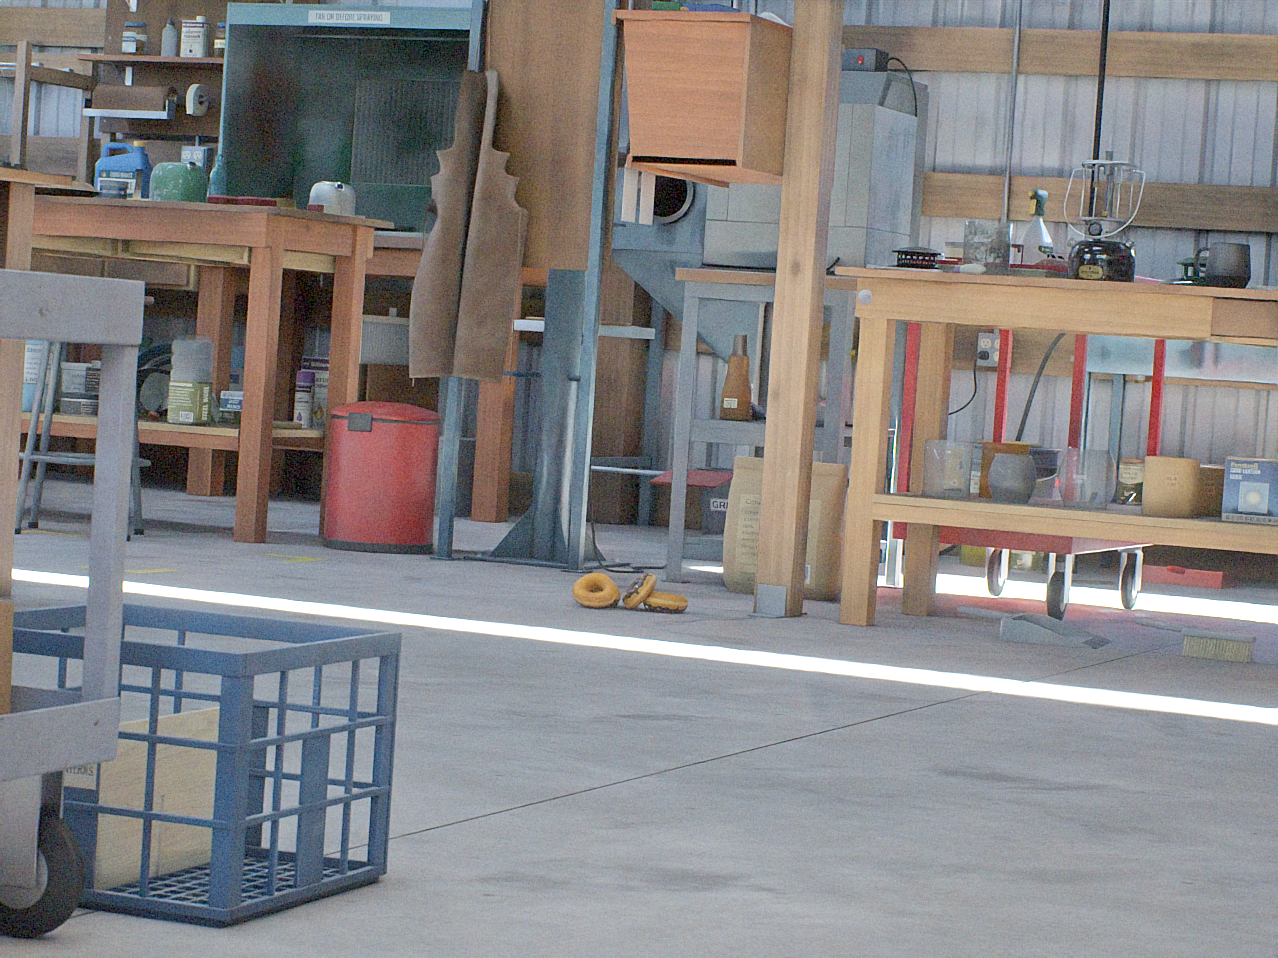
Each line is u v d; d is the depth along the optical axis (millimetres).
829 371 7966
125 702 4850
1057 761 4891
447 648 6027
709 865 3676
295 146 11003
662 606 7167
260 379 8531
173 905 3108
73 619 3454
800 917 3373
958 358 10292
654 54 7105
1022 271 7312
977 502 7037
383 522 8493
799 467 7259
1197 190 9977
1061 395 10198
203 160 11325
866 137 8030
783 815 4119
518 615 6856
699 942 3191
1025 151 10233
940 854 3875
